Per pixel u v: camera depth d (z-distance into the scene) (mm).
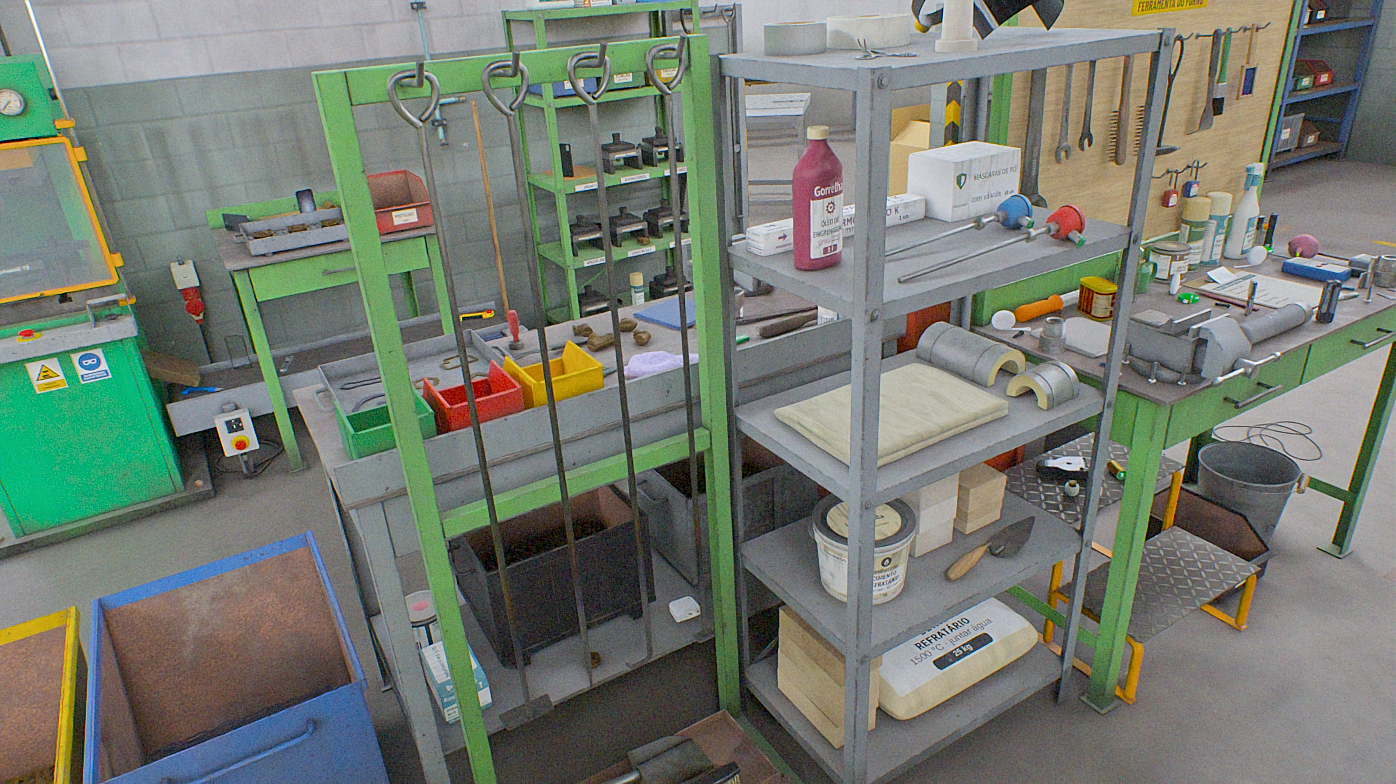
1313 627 2436
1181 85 2303
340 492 1596
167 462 3309
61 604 2842
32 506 3129
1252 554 2633
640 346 2221
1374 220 5798
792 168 8278
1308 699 2208
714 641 2517
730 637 2126
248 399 3458
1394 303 2205
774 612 2616
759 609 2311
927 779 2056
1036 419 1804
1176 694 2246
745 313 2391
